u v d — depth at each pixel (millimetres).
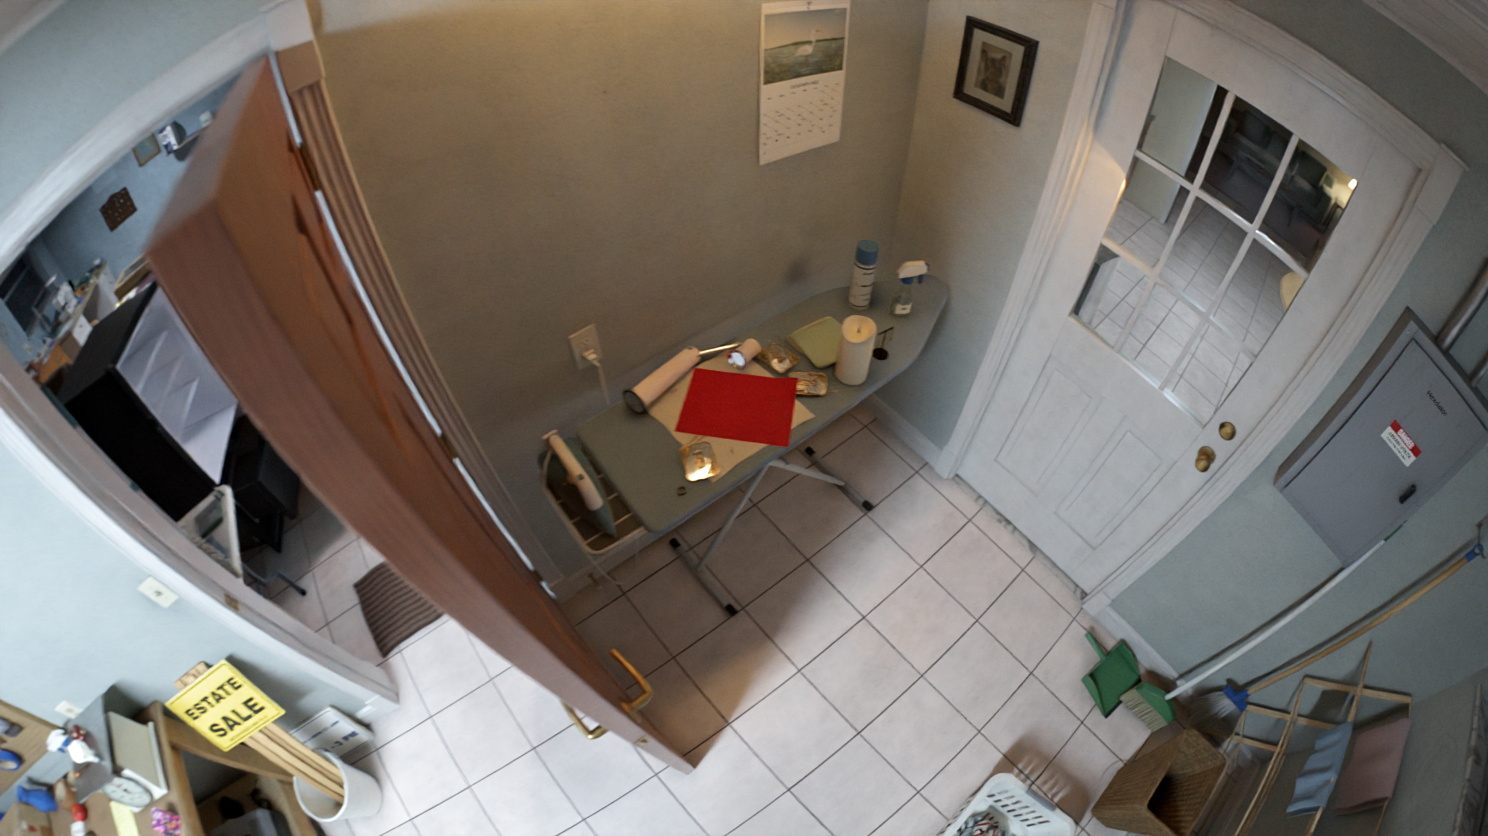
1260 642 1303
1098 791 1548
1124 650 1859
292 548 2070
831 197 1608
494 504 1478
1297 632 1152
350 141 679
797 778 1674
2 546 331
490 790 1570
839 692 1865
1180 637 1637
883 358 1598
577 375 1421
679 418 1464
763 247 1570
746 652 1956
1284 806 1032
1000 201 1515
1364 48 425
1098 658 1885
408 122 735
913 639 1982
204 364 1694
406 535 272
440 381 1115
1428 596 673
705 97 1109
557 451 1253
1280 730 1272
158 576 732
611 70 927
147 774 616
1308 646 1117
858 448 2500
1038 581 2107
